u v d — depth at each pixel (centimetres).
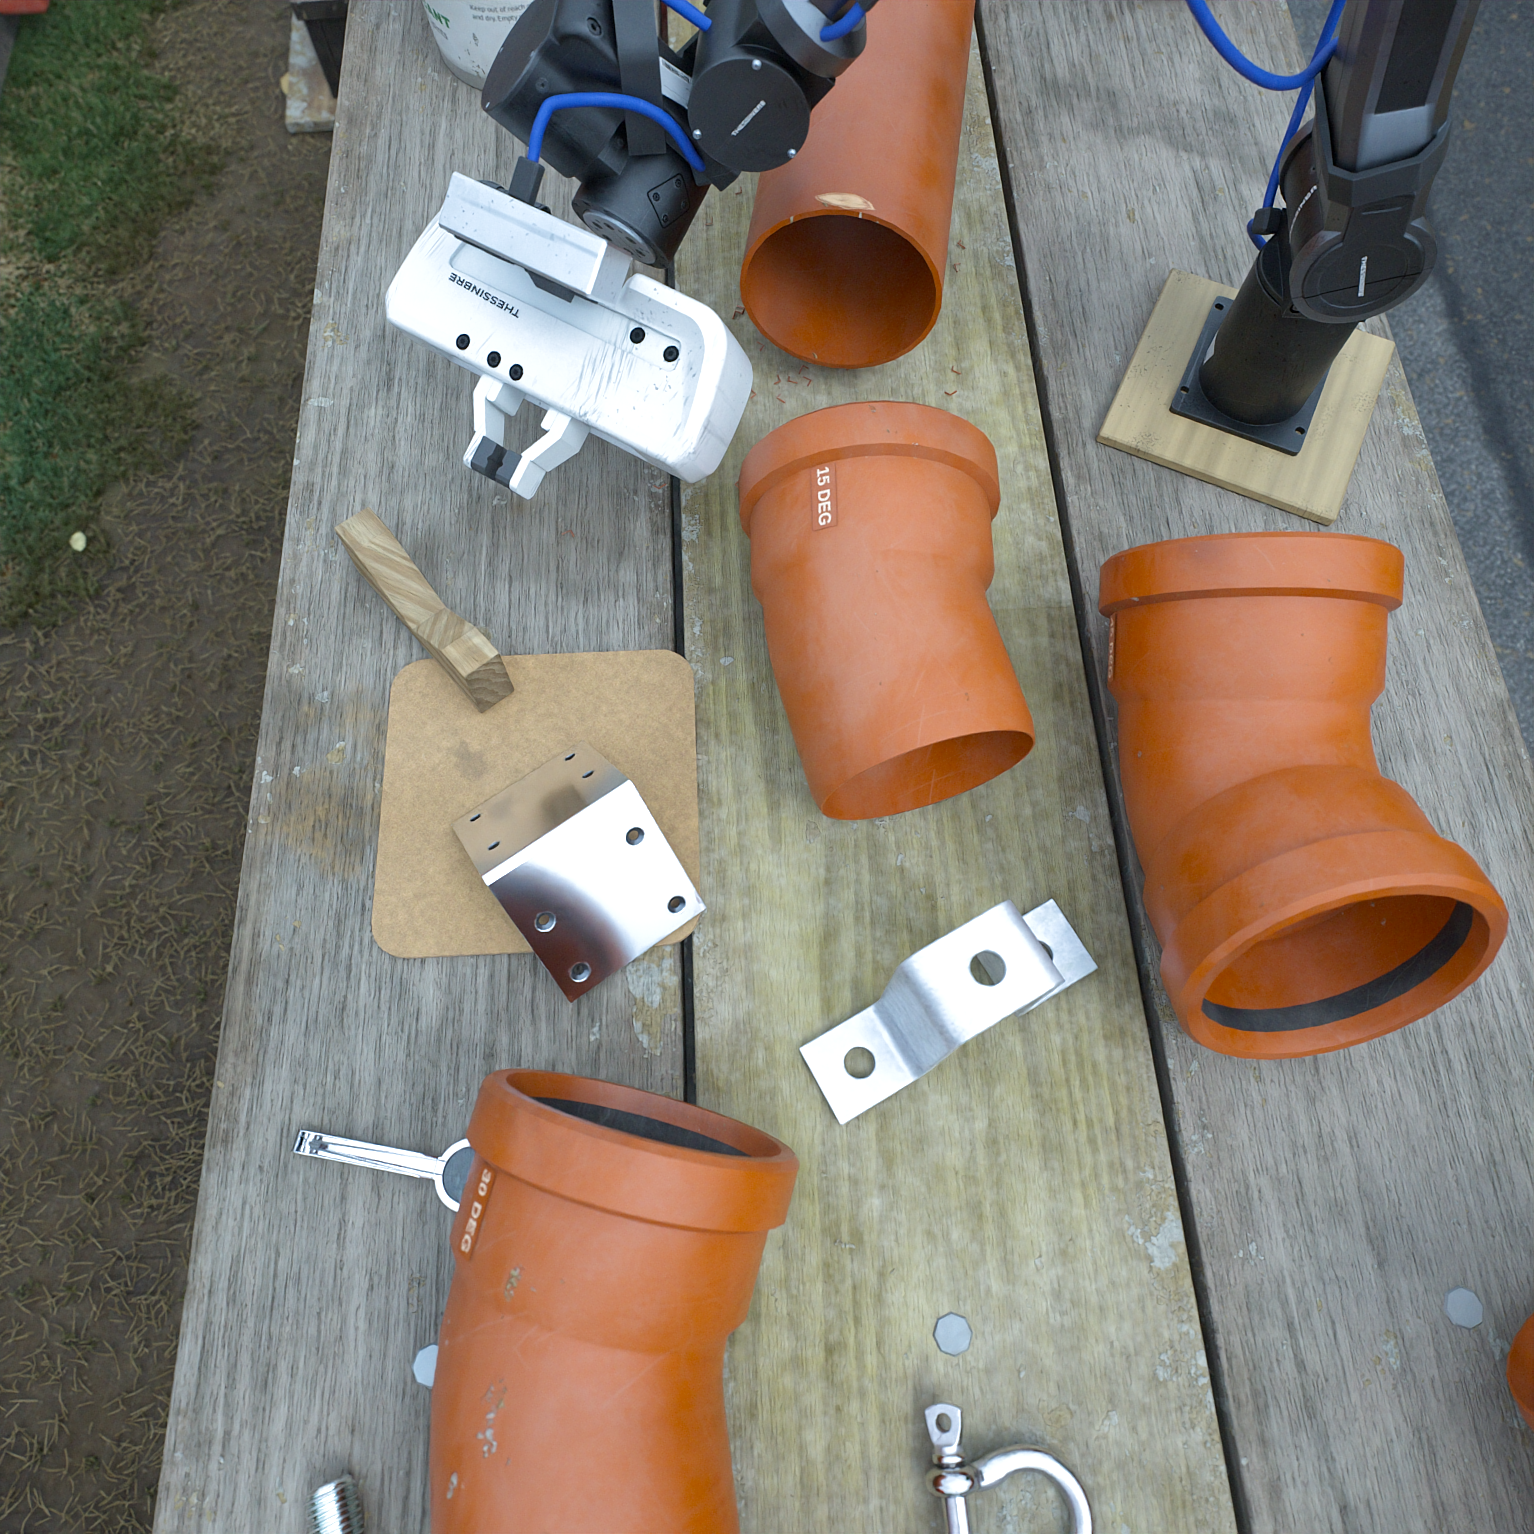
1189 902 46.3
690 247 71.9
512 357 56.4
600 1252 38.6
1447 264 174.7
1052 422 67.1
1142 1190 51.1
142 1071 128.4
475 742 58.6
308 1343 48.5
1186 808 48.5
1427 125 48.1
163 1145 125.5
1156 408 66.4
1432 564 63.5
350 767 58.4
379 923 55.0
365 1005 53.8
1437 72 46.4
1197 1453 47.3
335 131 75.3
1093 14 80.2
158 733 143.9
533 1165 39.1
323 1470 46.8
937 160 59.2
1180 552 48.8
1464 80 189.7
